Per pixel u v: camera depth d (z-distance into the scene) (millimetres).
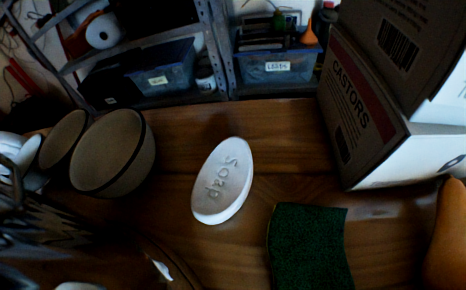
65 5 533
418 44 56
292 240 128
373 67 101
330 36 155
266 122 227
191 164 213
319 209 136
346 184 154
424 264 89
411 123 73
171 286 100
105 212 198
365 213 146
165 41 999
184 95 941
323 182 172
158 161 225
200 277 145
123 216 192
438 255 78
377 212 143
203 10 524
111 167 220
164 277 103
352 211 150
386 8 71
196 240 165
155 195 200
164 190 201
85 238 74
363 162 123
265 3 765
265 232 158
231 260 150
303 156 192
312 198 166
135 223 185
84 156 199
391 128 87
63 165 188
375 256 123
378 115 99
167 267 119
